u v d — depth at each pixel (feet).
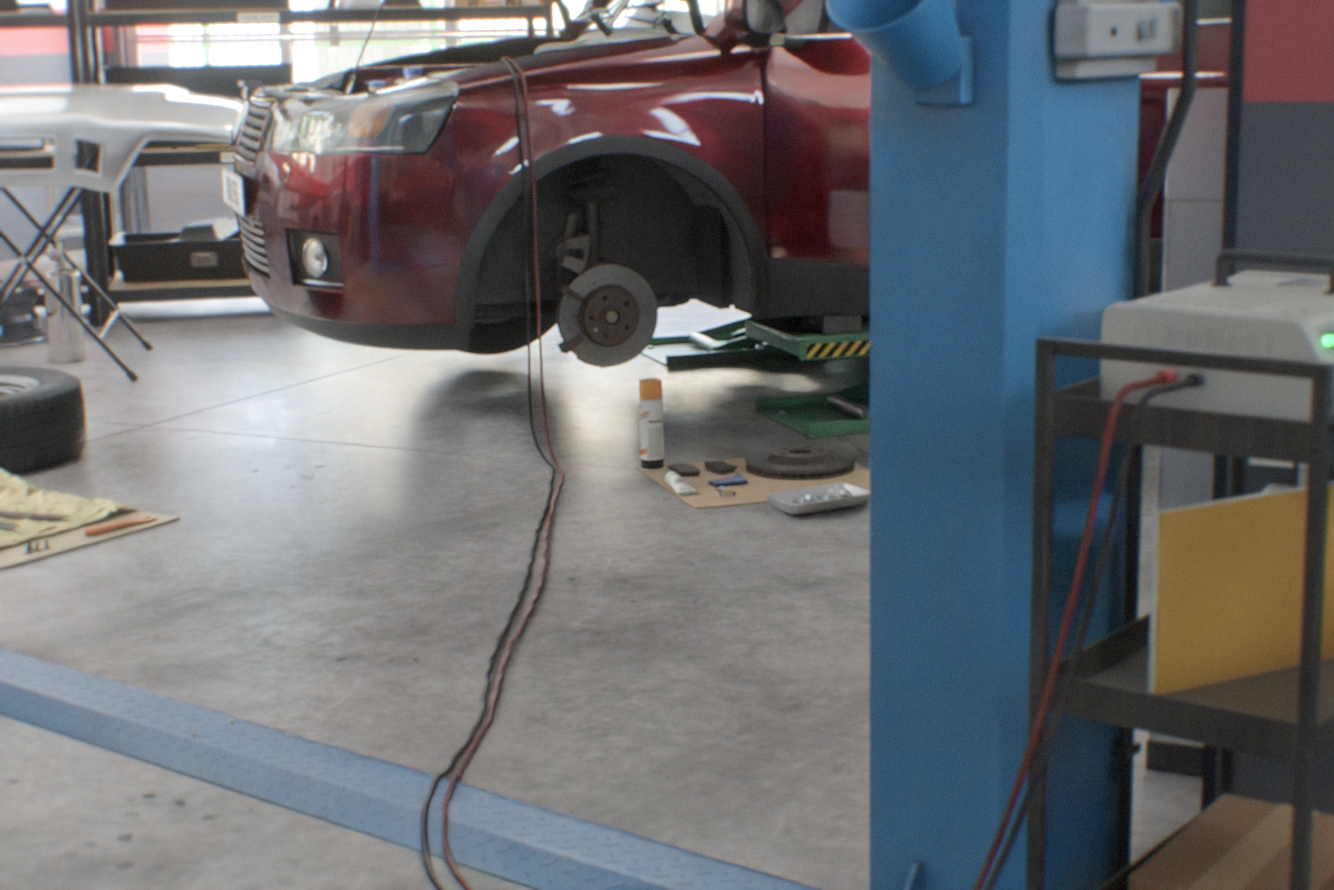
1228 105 8.767
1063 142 7.200
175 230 36.794
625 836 9.650
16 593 14.400
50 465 18.567
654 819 10.108
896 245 7.430
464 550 15.338
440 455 18.733
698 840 9.839
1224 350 6.771
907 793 7.827
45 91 23.072
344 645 13.044
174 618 13.714
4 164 26.618
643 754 11.005
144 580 14.675
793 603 13.786
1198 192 9.964
